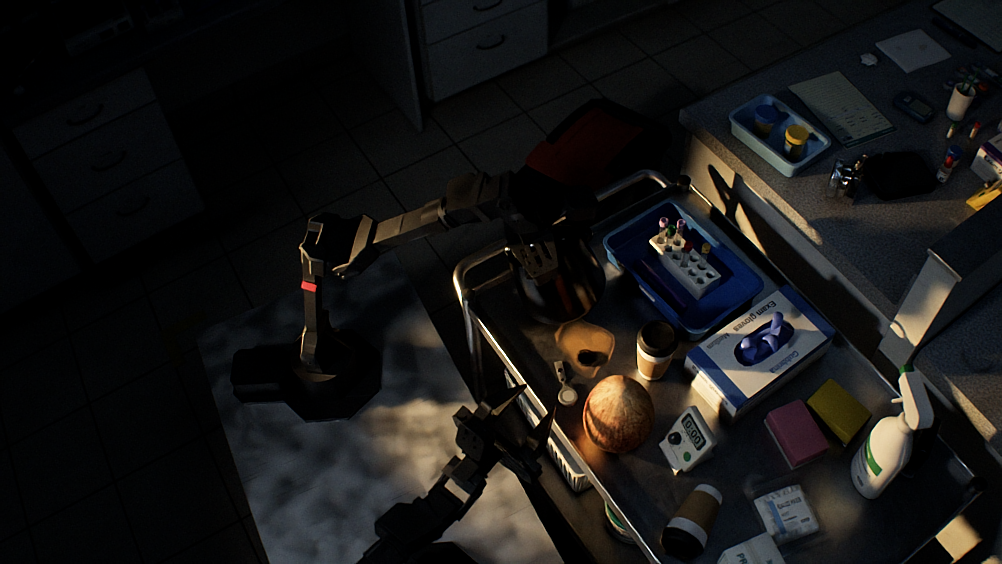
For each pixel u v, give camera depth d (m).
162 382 2.402
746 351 1.289
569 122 2.250
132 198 2.462
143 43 2.155
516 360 1.389
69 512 2.148
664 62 3.179
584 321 1.429
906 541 1.151
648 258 1.502
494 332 1.425
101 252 2.529
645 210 1.575
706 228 1.483
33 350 2.493
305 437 1.539
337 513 1.444
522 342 1.410
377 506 1.449
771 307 1.344
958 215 1.481
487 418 1.200
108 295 2.616
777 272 1.455
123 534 2.107
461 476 1.129
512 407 1.706
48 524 2.126
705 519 1.144
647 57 3.204
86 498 2.174
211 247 2.716
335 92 3.164
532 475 1.137
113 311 2.577
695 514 1.146
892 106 1.674
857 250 1.442
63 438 2.294
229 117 3.117
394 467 1.495
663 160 2.851
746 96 1.705
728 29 3.299
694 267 1.440
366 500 1.457
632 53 3.220
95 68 2.104
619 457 1.272
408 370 1.619
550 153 2.183
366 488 1.471
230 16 2.208
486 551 1.390
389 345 1.656
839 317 1.523
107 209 2.434
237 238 2.734
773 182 1.551
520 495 1.450
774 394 1.321
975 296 1.324
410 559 1.246
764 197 1.574
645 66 3.167
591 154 2.178
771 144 1.611
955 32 1.814
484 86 3.135
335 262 1.242
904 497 1.194
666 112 3.001
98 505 2.161
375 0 2.740
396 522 1.097
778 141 1.615
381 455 1.510
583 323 1.427
